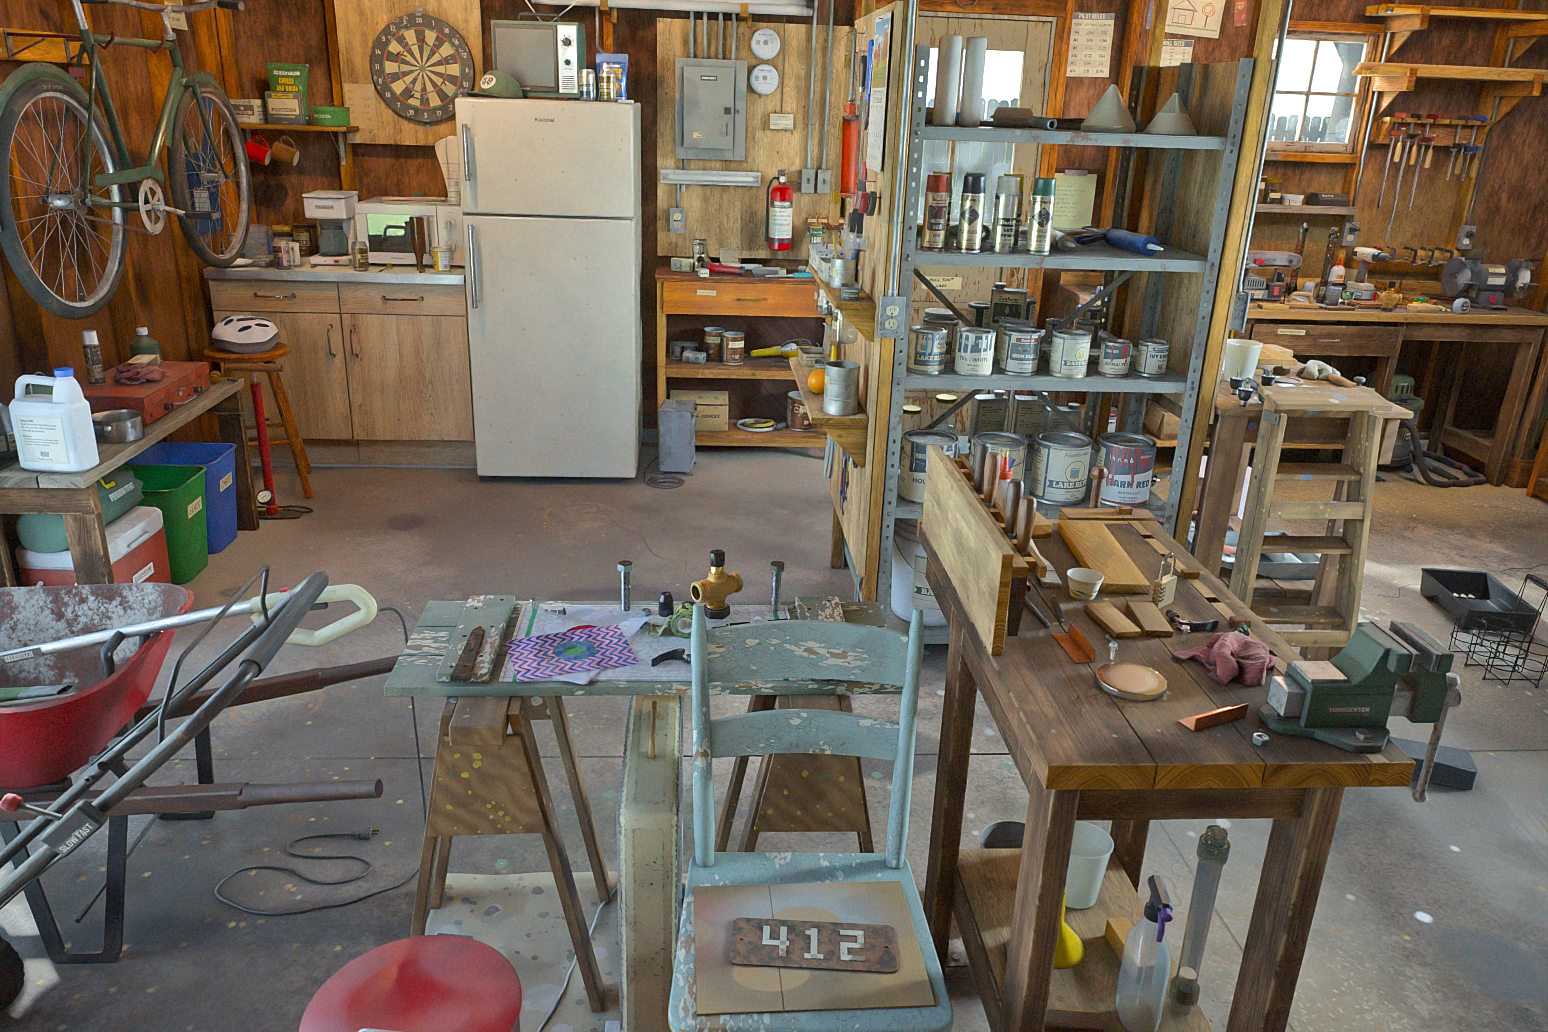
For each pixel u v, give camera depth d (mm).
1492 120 5417
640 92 5218
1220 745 1495
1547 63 5451
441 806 1930
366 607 2246
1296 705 1521
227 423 4204
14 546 3636
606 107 4453
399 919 2355
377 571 4038
